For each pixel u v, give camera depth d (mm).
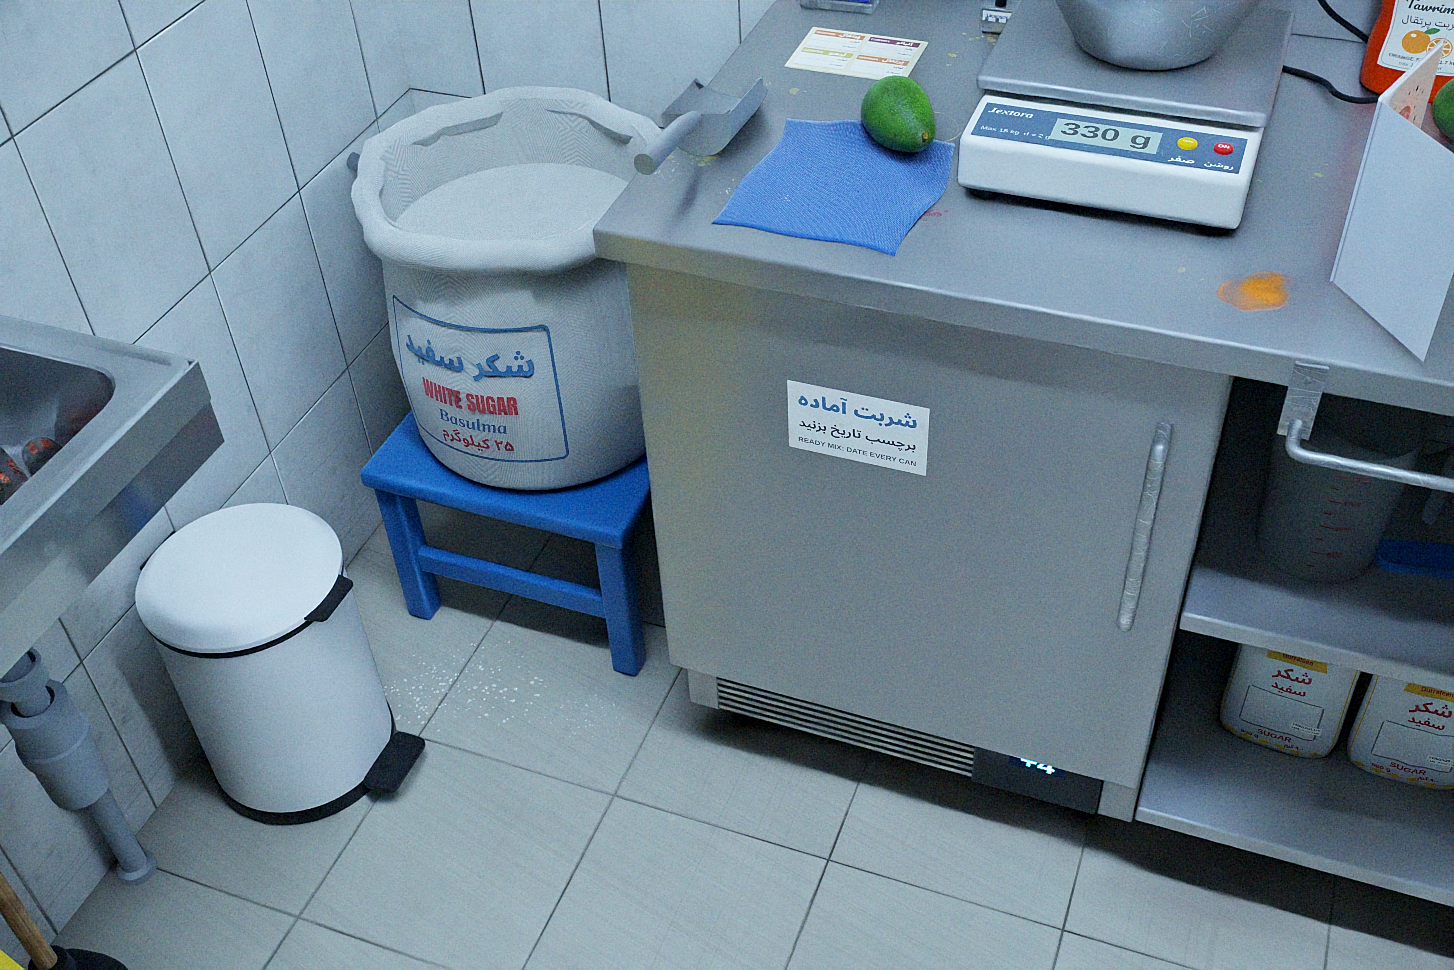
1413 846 1736
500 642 2243
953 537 1605
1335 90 1591
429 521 2442
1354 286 1329
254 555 1842
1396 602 1559
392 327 1960
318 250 2119
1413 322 1267
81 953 1799
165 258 1826
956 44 1736
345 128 2116
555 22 2081
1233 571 1601
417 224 1985
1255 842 1753
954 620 1689
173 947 1889
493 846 1979
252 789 1973
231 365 1990
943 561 1635
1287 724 1804
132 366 1363
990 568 1616
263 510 1918
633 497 2021
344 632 1899
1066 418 1447
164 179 1795
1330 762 1827
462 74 2197
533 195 2026
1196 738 1862
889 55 1718
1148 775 1824
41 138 1604
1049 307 1356
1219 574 1598
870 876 1922
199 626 1780
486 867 1956
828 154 1567
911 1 1823
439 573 2205
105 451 1280
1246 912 1861
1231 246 1414
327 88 2057
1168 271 1389
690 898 1910
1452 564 1578
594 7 2043
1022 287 1381
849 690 1839
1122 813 1886
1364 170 1278
